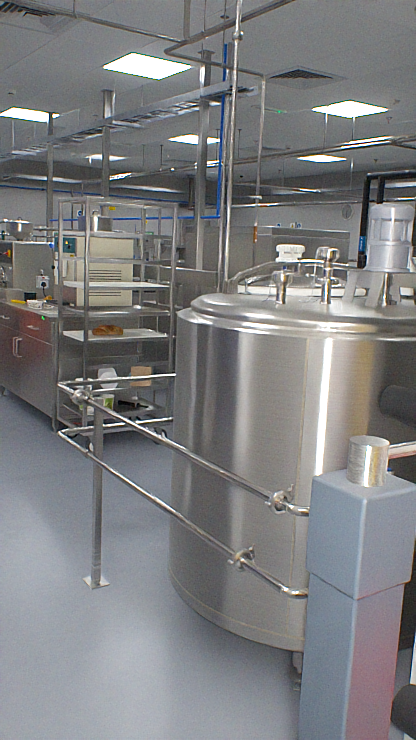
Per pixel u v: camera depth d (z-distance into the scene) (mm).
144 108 5784
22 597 2636
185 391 2239
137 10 4329
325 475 600
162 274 5873
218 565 2150
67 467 4171
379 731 620
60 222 4474
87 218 4107
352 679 584
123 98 6984
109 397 4597
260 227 4993
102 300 4941
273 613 2063
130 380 3065
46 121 8556
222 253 5423
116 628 2454
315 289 2301
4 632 2397
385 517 565
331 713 602
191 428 2207
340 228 12630
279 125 8091
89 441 4411
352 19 4315
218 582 2158
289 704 2086
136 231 14314
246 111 7358
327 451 1937
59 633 2406
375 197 11872
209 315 2162
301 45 4908
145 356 7056
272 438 1979
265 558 2046
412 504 582
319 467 1949
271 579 1693
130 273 5028
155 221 14521
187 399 2225
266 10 3319
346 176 12421
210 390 2102
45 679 2151
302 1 4042
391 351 1884
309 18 4331
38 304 5167
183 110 5728
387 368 1891
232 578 2118
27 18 4573
